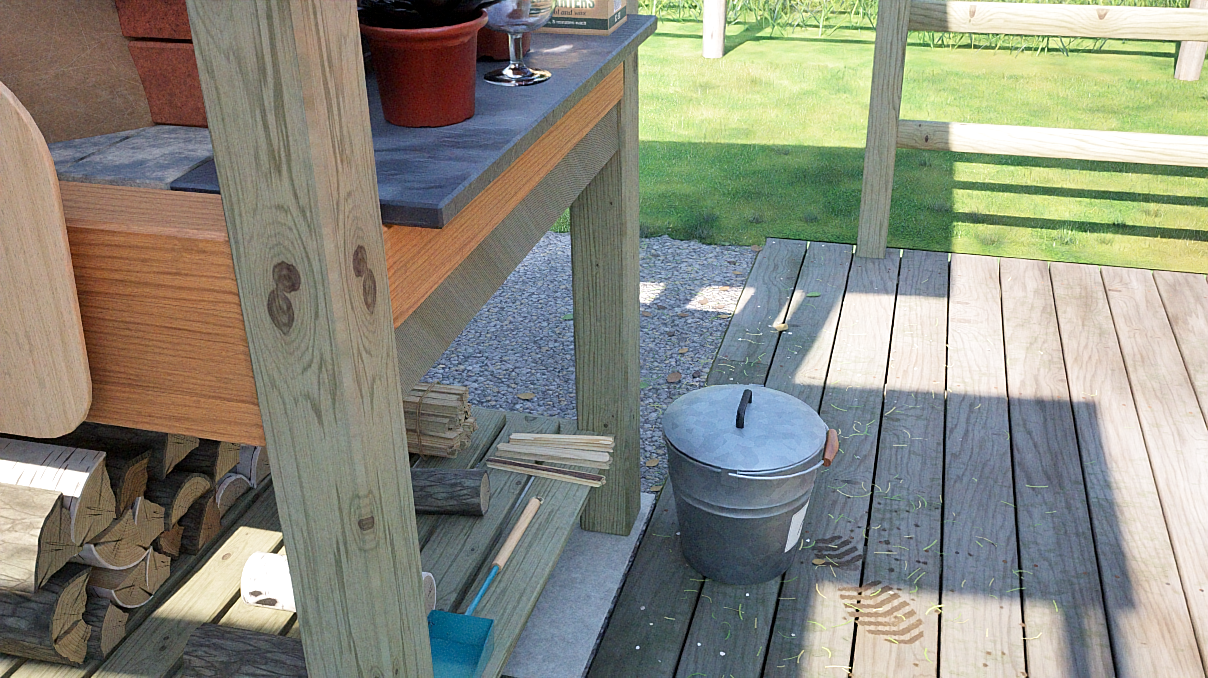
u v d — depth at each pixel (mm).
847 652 1736
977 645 1745
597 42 1426
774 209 3394
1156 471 2154
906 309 2794
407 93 1091
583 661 1726
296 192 839
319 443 943
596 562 1937
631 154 1717
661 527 2024
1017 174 3651
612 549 1968
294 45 786
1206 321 2706
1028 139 2857
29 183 851
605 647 1755
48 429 961
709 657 1732
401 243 971
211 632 1435
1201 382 2449
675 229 3297
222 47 802
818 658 1726
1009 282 2923
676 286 2940
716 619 1808
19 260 887
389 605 1029
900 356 2578
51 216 859
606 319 1812
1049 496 2087
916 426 2311
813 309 2804
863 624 1789
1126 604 1822
